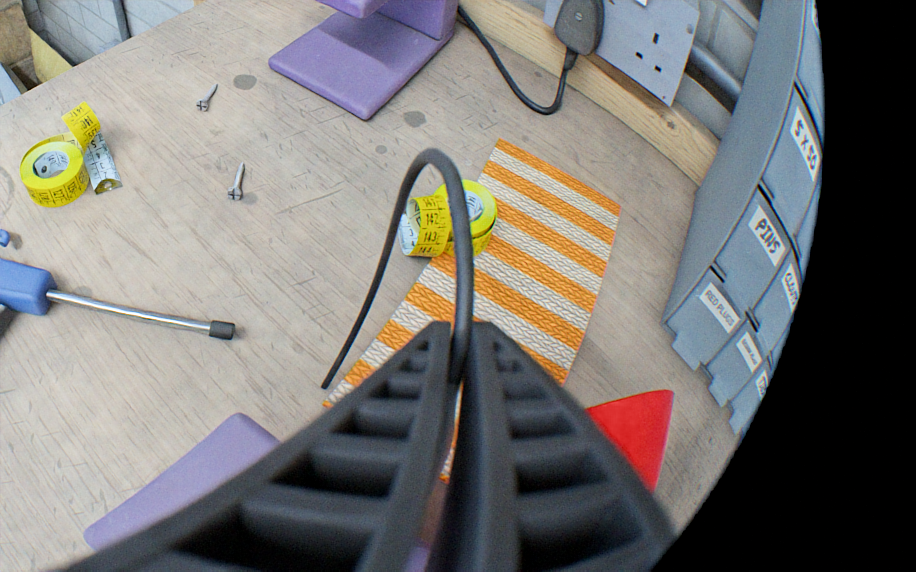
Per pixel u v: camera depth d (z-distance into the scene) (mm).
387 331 255
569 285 234
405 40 421
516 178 305
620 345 190
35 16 1714
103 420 253
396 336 252
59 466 235
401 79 388
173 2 968
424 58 402
